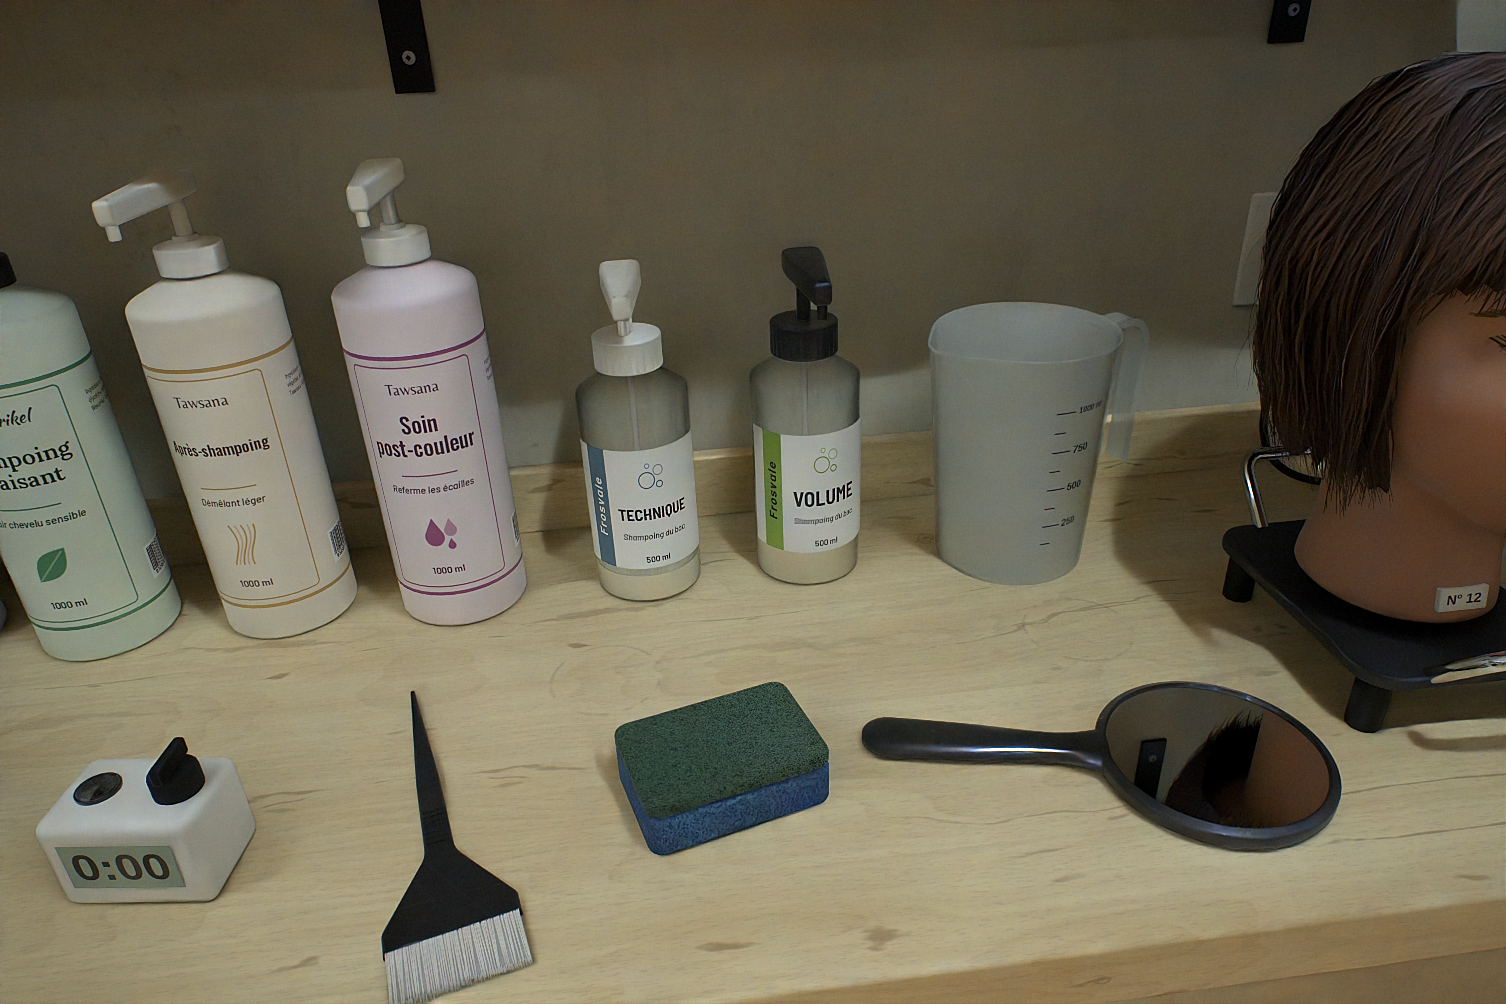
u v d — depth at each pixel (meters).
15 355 0.559
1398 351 0.456
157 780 0.451
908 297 0.732
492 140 0.651
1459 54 0.464
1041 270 0.734
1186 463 0.806
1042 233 0.722
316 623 0.662
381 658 0.635
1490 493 0.466
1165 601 0.654
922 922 0.447
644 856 0.486
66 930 0.462
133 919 0.466
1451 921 0.451
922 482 0.786
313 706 0.596
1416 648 0.534
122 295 0.668
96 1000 0.430
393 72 0.622
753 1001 0.420
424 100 0.636
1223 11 0.667
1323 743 0.535
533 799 0.523
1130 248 0.734
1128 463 0.800
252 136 0.634
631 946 0.442
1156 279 0.748
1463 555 0.522
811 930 0.446
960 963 0.429
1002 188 0.704
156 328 0.559
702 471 0.760
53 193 0.635
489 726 0.574
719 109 0.658
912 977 0.426
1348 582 0.554
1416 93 0.457
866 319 0.736
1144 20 0.664
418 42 0.616
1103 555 0.706
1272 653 0.603
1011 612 0.650
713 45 0.641
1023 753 0.525
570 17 0.624
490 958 0.435
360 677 0.619
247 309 0.573
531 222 0.677
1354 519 0.546
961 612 0.653
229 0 0.599
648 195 0.678
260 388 0.590
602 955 0.439
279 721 0.586
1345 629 0.551
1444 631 0.546
